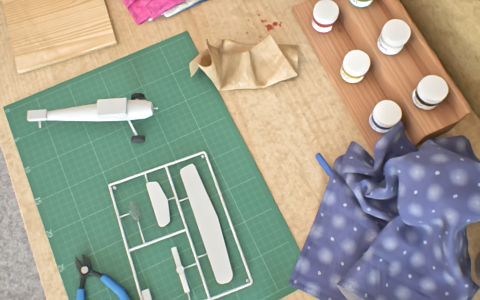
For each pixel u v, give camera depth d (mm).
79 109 658
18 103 717
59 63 742
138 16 763
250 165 682
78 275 633
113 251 643
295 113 711
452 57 716
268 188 673
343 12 729
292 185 674
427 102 629
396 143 668
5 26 765
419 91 628
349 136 698
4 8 767
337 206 654
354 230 639
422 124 650
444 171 570
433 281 623
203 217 649
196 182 666
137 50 749
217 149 690
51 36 749
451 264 579
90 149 691
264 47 722
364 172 645
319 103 716
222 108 711
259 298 621
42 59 736
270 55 719
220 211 660
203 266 635
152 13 755
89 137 698
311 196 669
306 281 627
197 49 749
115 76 731
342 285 614
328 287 626
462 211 553
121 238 648
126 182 675
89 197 668
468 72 695
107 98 718
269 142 696
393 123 649
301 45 750
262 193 668
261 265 635
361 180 651
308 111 712
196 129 701
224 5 775
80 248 644
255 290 625
